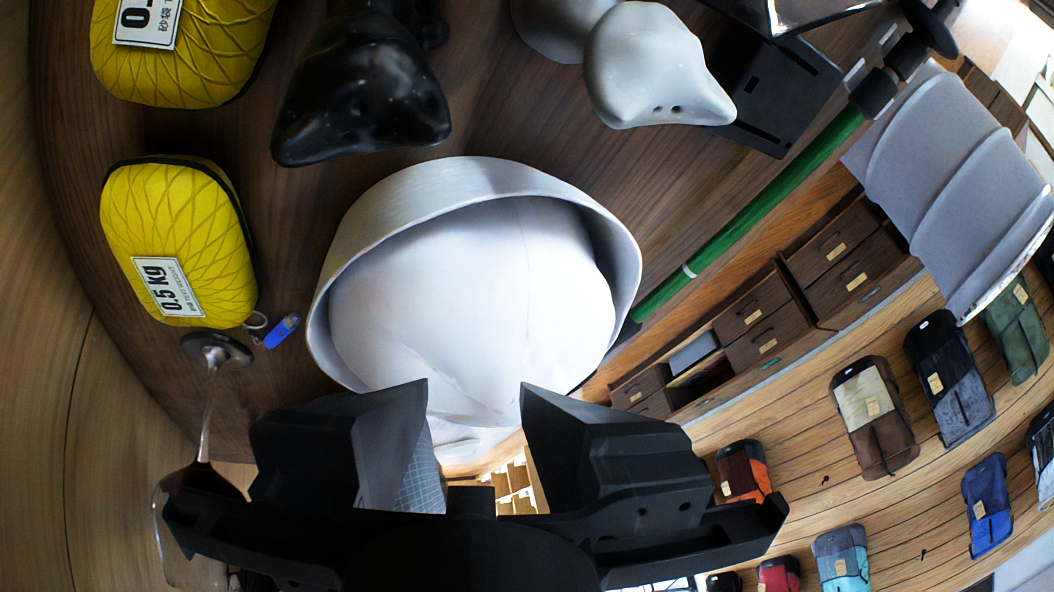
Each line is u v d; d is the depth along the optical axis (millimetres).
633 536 83
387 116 72
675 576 82
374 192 195
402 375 199
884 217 1481
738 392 2250
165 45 74
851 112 185
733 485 2002
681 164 241
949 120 627
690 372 2272
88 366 193
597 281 204
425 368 197
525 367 190
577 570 61
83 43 67
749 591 1908
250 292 206
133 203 122
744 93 168
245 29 92
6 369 67
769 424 2110
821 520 1663
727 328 2055
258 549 66
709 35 166
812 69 178
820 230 1661
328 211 211
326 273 170
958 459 1049
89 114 99
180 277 157
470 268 168
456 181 169
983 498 741
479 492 69
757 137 195
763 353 1837
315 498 78
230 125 149
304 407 89
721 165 248
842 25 158
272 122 156
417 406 139
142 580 198
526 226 188
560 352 197
